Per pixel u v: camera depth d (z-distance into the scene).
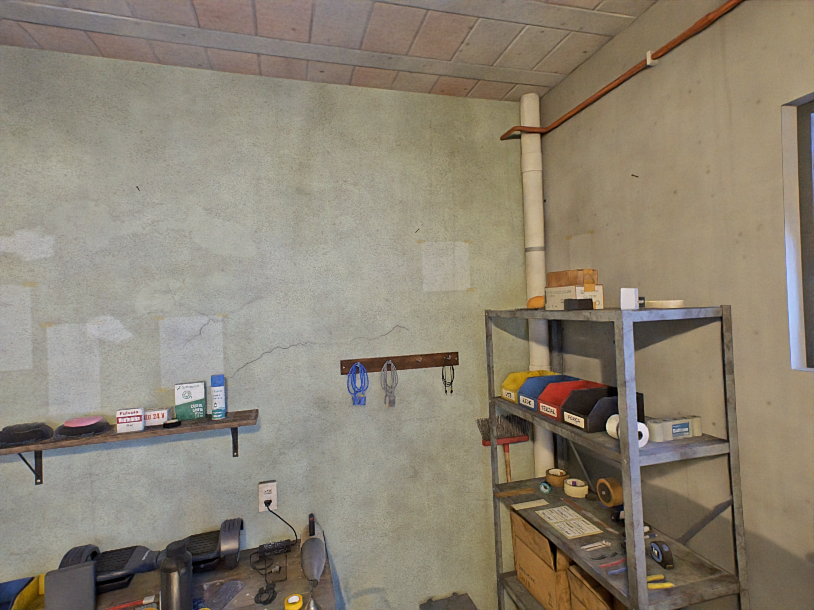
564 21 1.715
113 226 1.844
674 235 1.585
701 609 1.556
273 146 2.025
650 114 1.670
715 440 1.411
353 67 1.970
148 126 1.887
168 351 1.892
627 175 1.785
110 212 1.842
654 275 1.674
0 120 1.749
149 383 1.870
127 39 1.732
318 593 1.636
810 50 1.187
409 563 2.171
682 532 1.609
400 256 2.184
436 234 2.239
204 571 1.810
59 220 1.794
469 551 2.259
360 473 2.111
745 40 1.341
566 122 2.144
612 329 1.893
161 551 1.778
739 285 1.373
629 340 1.285
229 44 1.776
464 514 2.255
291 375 2.029
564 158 2.166
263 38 1.743
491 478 2.300
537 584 1.933
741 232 1.362
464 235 2.282
